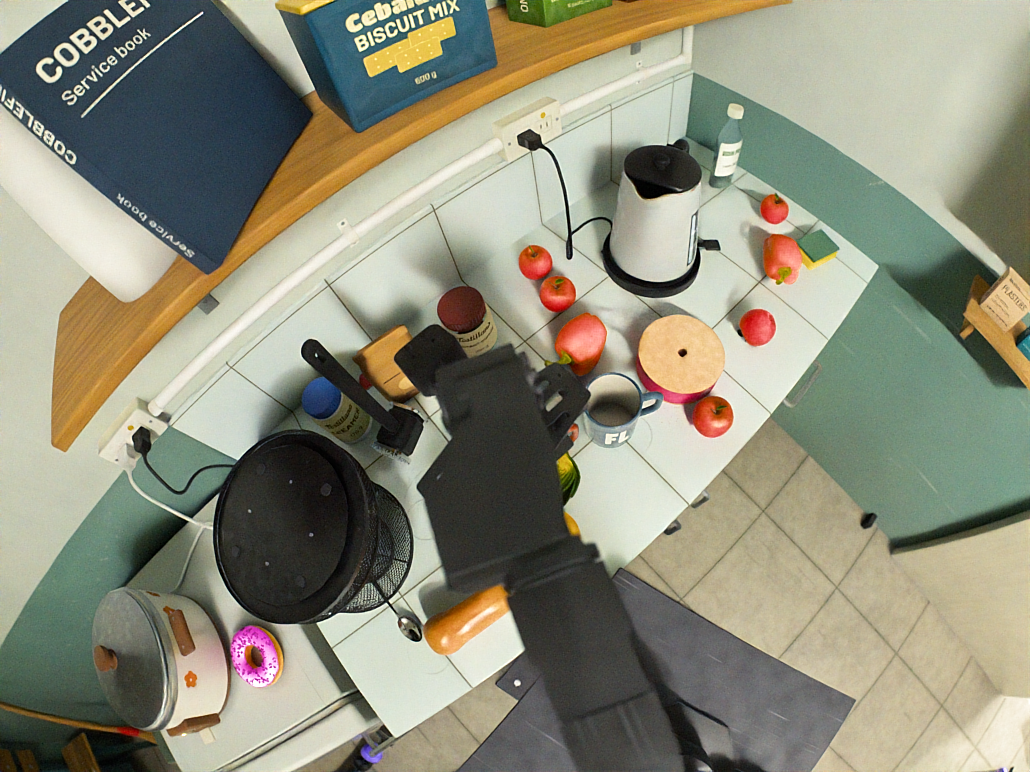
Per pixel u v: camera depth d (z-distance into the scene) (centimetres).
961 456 74.3
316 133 34.1
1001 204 40.1
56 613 49.6
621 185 62.6
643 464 62.2
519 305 77.1
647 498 60.0
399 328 60.7
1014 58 22.9
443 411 22.7
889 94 47.4
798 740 38.6
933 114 42.5
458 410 21.7
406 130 31.8
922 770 70.3
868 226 69.5
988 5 20.7
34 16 10.7
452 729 110.6
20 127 11.6
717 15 42.0
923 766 71.0
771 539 125.7
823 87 57.6
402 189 60.0
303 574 39.9
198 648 47.1
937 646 93.4
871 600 108.9
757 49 62.6
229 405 61.4
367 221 58.0
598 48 36.9
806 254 72.0
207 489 69.9
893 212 62.2
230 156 26.7
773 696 42.6
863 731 87.4
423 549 60.4
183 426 56.4
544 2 36.0
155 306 27.1
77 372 26.0
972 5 23.2
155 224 21.7
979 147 38.3
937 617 98.5
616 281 75.8
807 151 70.8
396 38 27.4
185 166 23.0
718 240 78.9
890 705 89.0
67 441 24.3
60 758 57.8
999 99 29.8
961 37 28.8
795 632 110.4
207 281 28.3
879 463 105.0
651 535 57.6
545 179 76.7
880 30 40.1
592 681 15.2
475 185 67.2
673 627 49.5
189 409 55.6
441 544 18.0
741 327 66.4
